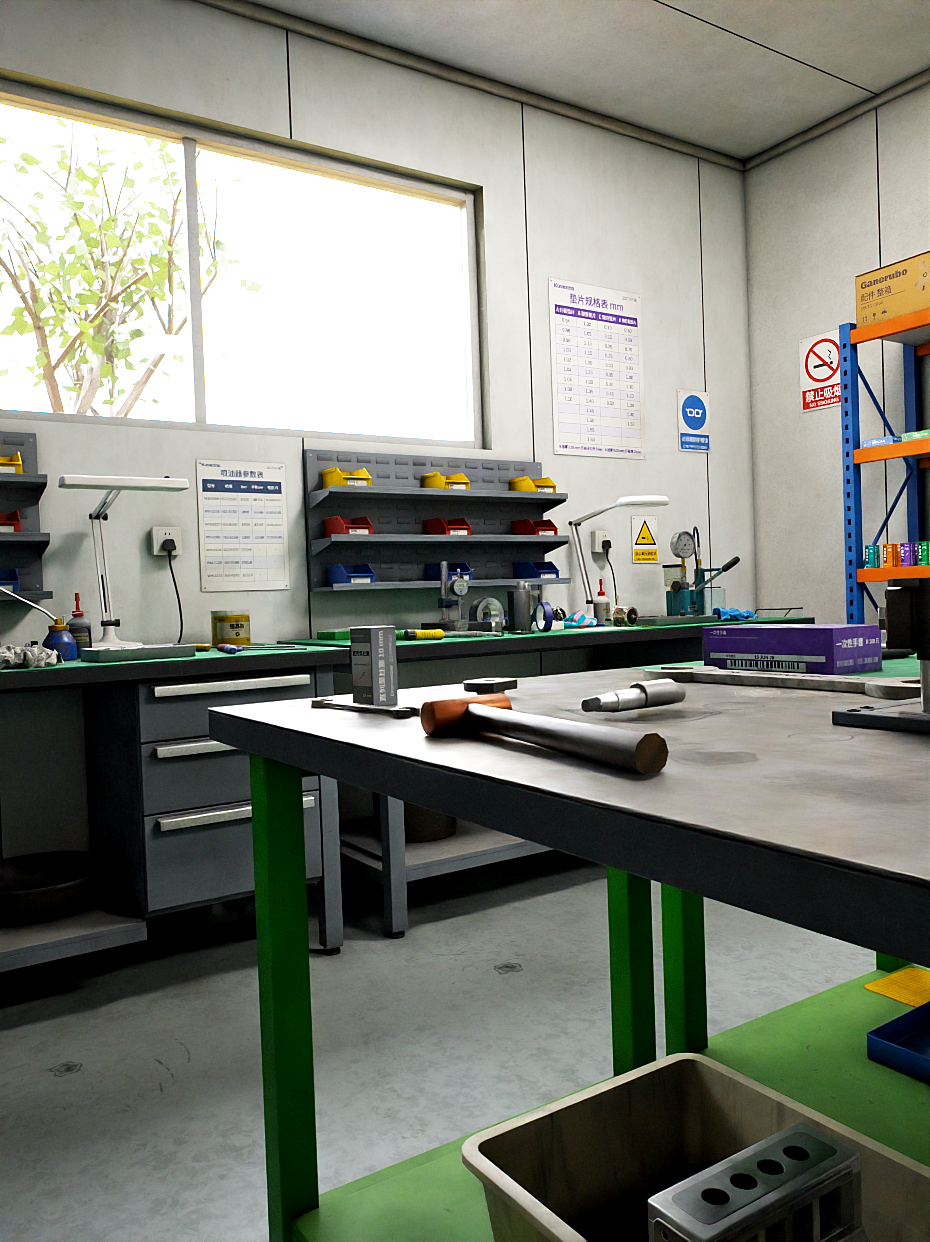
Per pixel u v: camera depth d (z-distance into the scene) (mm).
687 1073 1261
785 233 4313
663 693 1010
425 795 772
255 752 1080
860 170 3993
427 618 3546
